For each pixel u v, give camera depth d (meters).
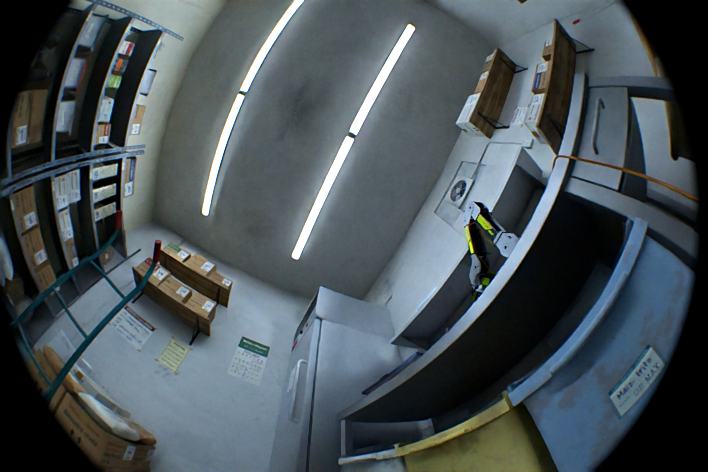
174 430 0.478
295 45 1.564
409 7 1.364
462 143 1.806
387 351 1.291
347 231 2.284
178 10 0.742
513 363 0.520
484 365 0.478
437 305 1.067
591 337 0.102
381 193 2.142
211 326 1.514
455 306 1.080
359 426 0.676
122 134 0.902
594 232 0.310
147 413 0.439
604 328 0.086
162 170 1.953
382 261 2.427
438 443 0.206
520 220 0.891
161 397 0.638
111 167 0.891
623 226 0.154
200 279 1.691
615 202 0.133
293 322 2.122
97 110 0.494
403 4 1.351
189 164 1.958
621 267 0.089
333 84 1.744
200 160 1.953
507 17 0.861
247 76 1.621
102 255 0.989
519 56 1.041
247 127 1.863
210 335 1.424
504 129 1.212
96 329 0.236
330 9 1.397
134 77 0.738
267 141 1.928
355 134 1.877
